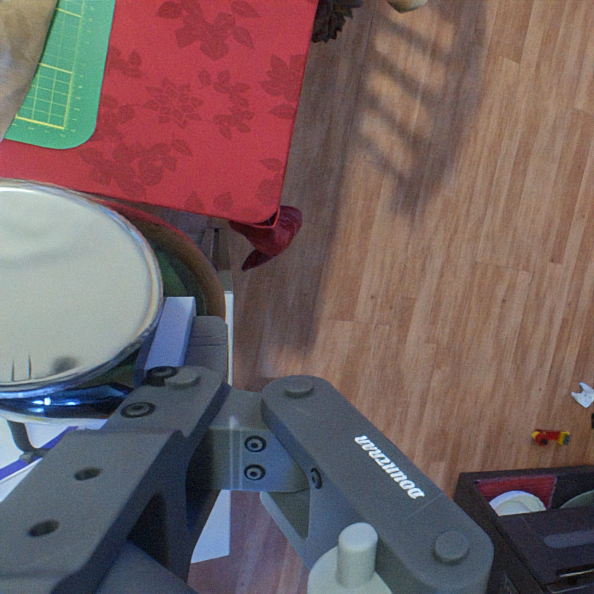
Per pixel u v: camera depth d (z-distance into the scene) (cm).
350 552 7.1
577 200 167.0
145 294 8.3
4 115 45.1
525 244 159.9
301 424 9.2
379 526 7.5
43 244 7.7
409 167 136.6
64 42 46.4
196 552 62.3
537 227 161.0
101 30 47.6
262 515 134.1
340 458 8.6
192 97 52.3
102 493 6.5
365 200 132.3
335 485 8.1
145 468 7.0
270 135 56.5
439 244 145.2
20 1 43.4
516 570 126.7
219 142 54.2
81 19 46.7
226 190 55.3
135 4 48.7
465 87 140.3
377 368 142.7
